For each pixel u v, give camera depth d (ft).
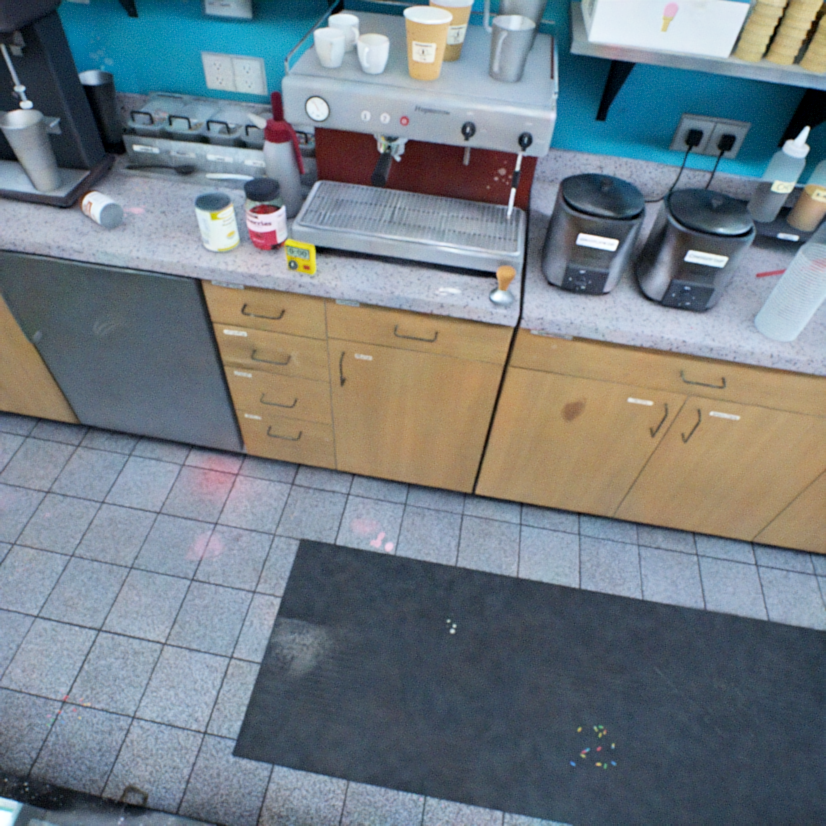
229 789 4.865
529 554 6.429
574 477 5.967
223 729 5.154
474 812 4.861
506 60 3.784
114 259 4.668
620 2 3.809
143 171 5.371
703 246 4.100
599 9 3.854
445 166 4.666
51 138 4.989
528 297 4.543
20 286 5.151
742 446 5.205
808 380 4.516
